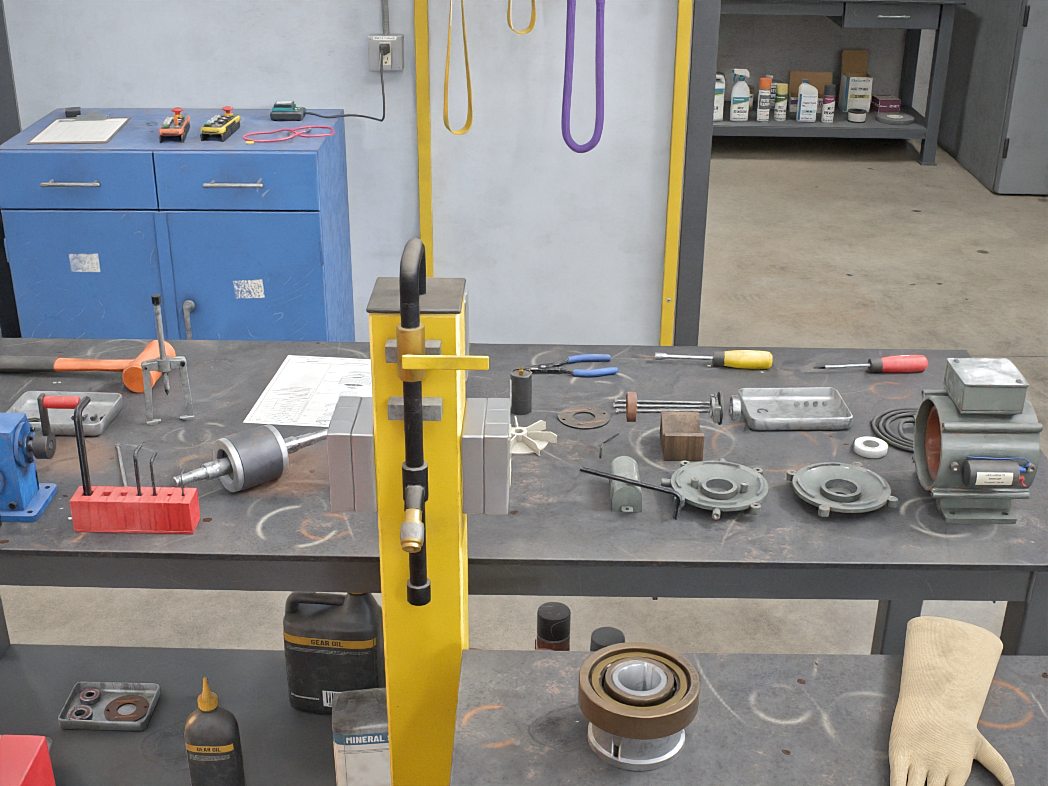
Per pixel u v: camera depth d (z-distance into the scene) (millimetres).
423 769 1682
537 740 1404
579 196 4160
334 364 2324
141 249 3675
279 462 1892
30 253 3686
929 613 3153
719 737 1410
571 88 3858
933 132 6952
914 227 5998
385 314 1413
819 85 7346
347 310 4175
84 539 1775
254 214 3625
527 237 4222
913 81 7400
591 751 1388
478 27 3939
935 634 1518
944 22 6704
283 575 1807
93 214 3633
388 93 4030
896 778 1323
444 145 4097
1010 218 6146
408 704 1637
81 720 2425
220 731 2167
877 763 1371
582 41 3951
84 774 2324
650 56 3967
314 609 2439
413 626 1586
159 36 3966
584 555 1748
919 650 1497
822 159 7111
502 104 4038
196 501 1807
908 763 1347
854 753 1386
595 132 3909
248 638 3045
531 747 1394
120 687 2534
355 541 1777
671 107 4032
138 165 3570
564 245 4231
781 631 3084
